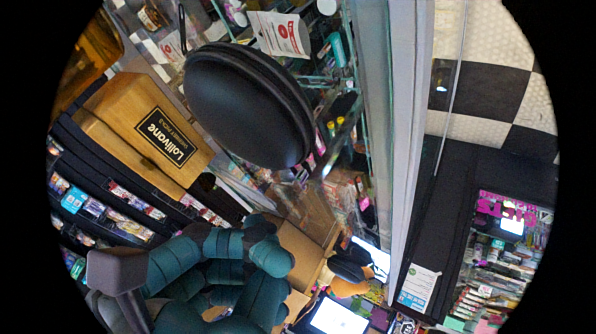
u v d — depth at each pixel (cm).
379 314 251.2
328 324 93.2
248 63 8.5
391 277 35.9
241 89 8.5
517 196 91.1
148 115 20.9
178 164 25.4
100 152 127.3
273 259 19.1
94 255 7.9
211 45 9.0
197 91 9.5
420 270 89.1
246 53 8.7
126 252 8.9
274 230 27.7
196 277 20.5
